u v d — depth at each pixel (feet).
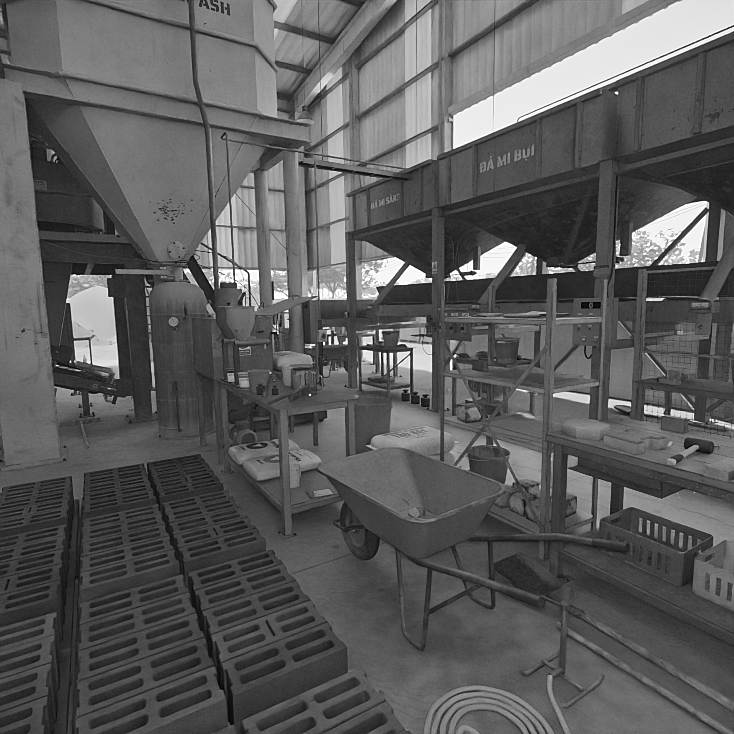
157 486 10.138
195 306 17.487
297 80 46.331
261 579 6.619
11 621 6.046
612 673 6.193
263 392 10.803
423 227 22.189
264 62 18.934
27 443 14.950
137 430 18.960
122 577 6.731
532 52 25.612
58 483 10.530
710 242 17.753
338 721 4.341
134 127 16.636
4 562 7.190
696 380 13.314
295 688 5.011
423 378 30.724
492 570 7.299
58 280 20.475
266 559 7.138
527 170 16.261
